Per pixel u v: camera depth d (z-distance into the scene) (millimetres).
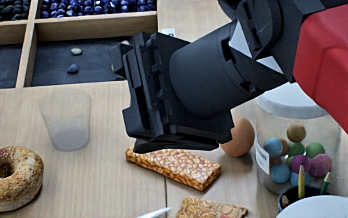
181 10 1458
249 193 1092
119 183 1120
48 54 1445
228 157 1150
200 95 662
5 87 1376
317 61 531
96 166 1150
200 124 680
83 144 1188
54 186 1123
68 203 1096
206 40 661
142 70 660
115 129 1211
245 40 632
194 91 662
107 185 1119
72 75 1392
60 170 1147
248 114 1221
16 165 1113
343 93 522
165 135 653
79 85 1300
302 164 992
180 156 1133
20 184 1081
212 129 690
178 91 668
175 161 1126
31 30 1434
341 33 519
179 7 1466
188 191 1101
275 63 618
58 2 1542
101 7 1508
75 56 1436
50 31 1465
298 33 540
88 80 1379
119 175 1133
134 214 1073
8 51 1460
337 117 537
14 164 1117
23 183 1083
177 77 668
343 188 1090
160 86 668
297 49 547
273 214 1060
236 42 637
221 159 1147
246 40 601
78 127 1219
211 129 689
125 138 1193
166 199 1094
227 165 1137
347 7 534
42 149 1184
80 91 1288
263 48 577
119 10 1508
